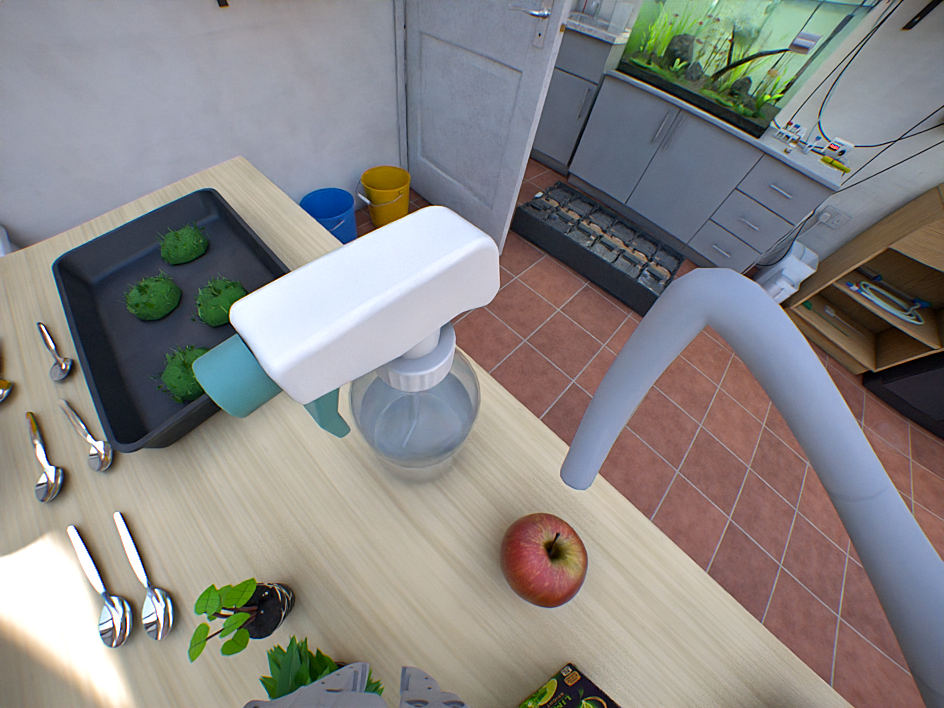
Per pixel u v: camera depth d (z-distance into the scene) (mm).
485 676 188
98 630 172
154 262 329
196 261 334
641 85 1428
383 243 76
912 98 1143
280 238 367
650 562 231
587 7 1704
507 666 192
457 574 218
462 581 216
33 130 696
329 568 211
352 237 1512
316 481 239
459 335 1410
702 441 1268
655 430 1273
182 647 175
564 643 201
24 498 202
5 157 693
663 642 203
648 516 1097
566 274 1679
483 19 941
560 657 196
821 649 899
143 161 910
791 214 1315
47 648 165
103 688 159
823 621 942
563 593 168
